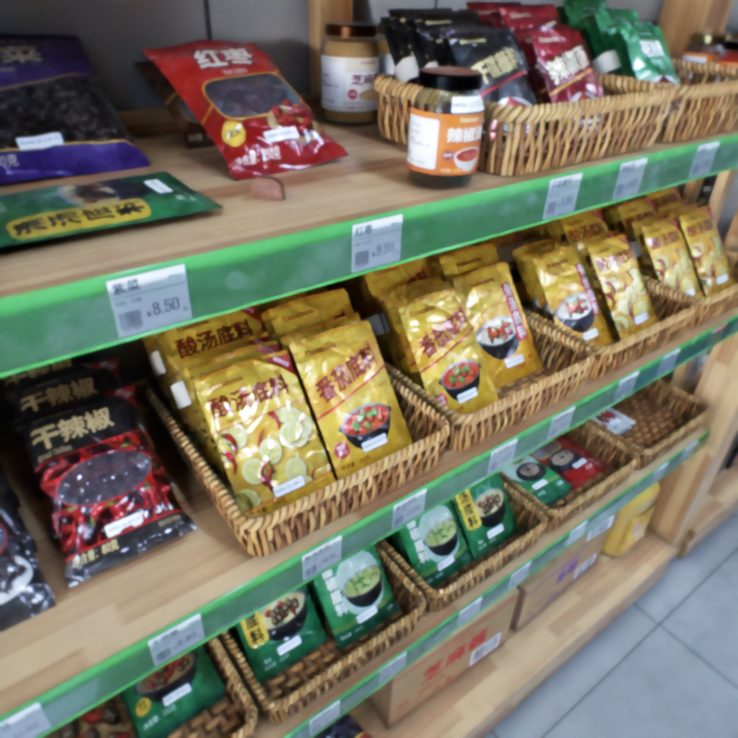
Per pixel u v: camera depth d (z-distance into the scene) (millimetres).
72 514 670
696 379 1748
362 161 689
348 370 817
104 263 431
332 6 848
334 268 529
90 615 628
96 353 918
